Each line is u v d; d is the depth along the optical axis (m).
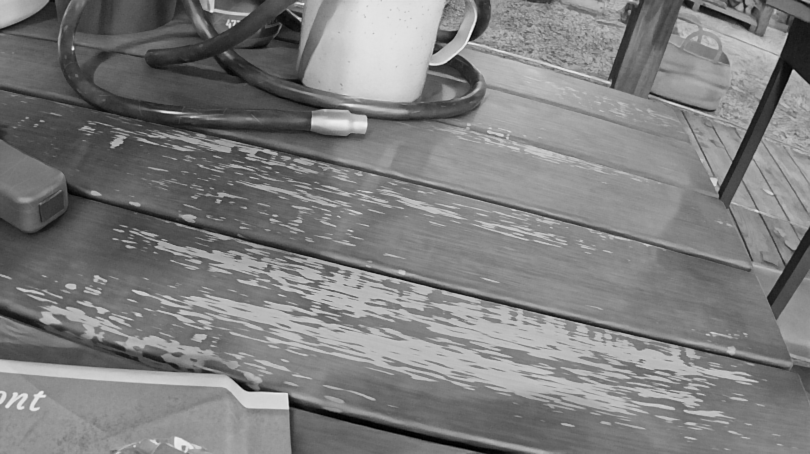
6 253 0.233
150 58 0.381
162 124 0.341
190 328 0.223
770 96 1.170
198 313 0.230
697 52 2.847
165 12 0.444
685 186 0.395
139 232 0.259
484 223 0.313
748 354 0.268
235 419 0.184
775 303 0.991
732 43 4.288
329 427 0.200
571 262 0.300
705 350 0.270
